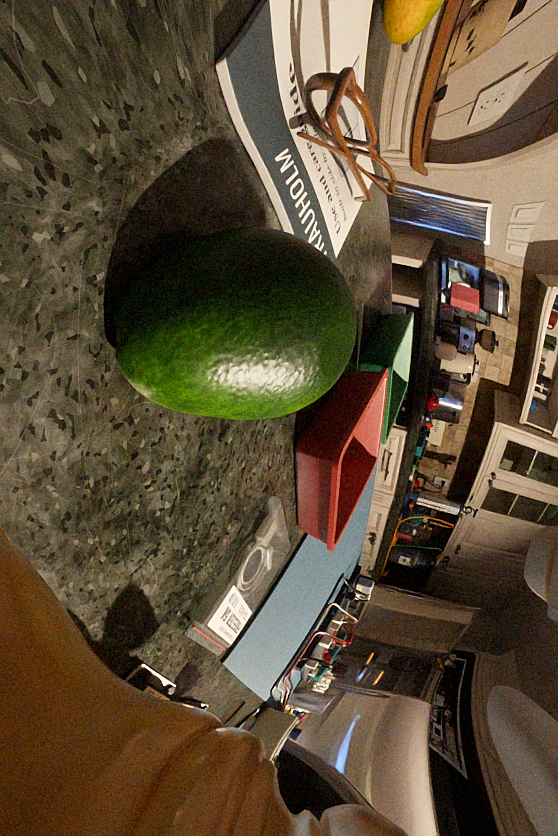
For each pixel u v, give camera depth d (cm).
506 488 178.9
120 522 12.9
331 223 21.0
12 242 6.1
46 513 9.7
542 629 172.6
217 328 9.6
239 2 9.8
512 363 166.4
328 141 17.5
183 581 17.7
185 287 9.4
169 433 14.3
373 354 34.7
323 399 29.0
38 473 9.2
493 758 163.1
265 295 9.9
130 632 14.4
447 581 257.8
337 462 23.4
